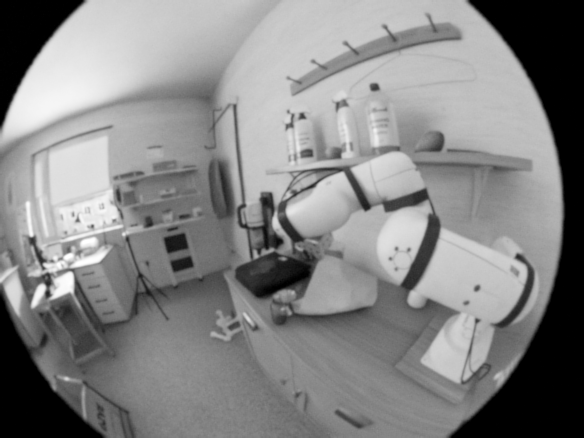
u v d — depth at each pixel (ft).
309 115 2.208
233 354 3.121
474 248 0.279
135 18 0.943
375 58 1.154
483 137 0.589
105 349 1.874
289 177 2.898
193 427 0.985
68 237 3.497
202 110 6.160
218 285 6.270
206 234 7.020
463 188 0.882
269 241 3.385
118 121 4.208
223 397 1.894
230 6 1.671
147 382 1.733
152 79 3.598
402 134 1.275
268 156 3.300
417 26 0.543
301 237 1.074
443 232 0.375
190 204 6.504
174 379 2.094
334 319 1.302
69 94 1.603
